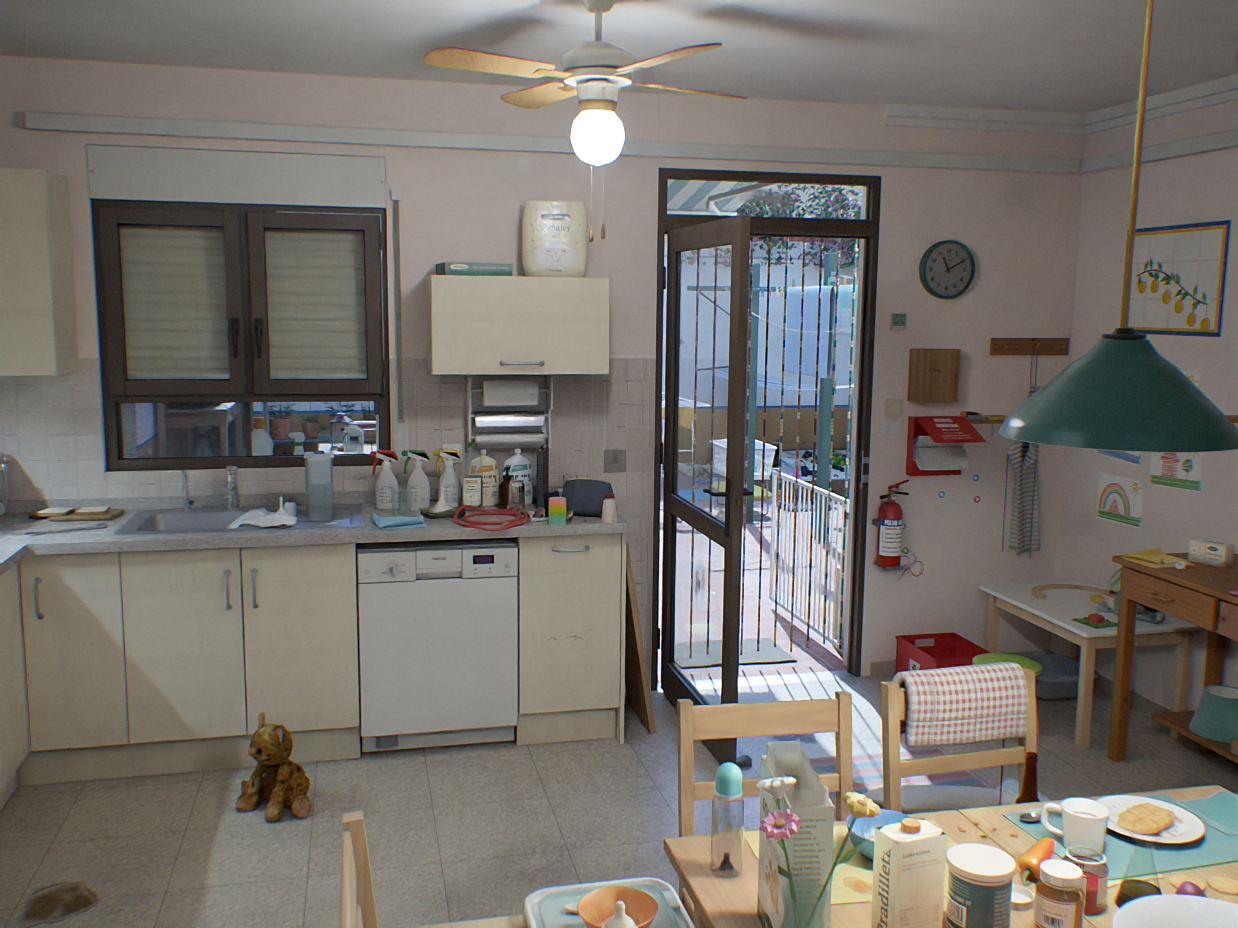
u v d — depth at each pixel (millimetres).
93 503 4459
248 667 4133
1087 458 5263
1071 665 5256
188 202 4431
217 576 4062
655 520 5018
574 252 4563
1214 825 2186
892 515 5152
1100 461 5172
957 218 5146
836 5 3337
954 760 2692
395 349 4665
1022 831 2156
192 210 4420
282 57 4141
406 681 4272
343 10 3458
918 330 5180
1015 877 1983
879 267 5093
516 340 4437
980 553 5416
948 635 5395
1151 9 1657
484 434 4786
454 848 3637
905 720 2711
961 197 5136
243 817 3842
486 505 4655
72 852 3595
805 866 1643
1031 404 1738
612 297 4841
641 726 4696
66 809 3895
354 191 4538
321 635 4177
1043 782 4195
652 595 5067
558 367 4490
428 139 4529
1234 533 4398
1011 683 2695
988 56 4001
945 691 2641
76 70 4257
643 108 4758
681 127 4800
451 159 4609
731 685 4165
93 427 4439
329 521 4323
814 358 7563
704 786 2520
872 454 5215
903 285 5132
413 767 4262
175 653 4067
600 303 4493
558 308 4457
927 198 5099
